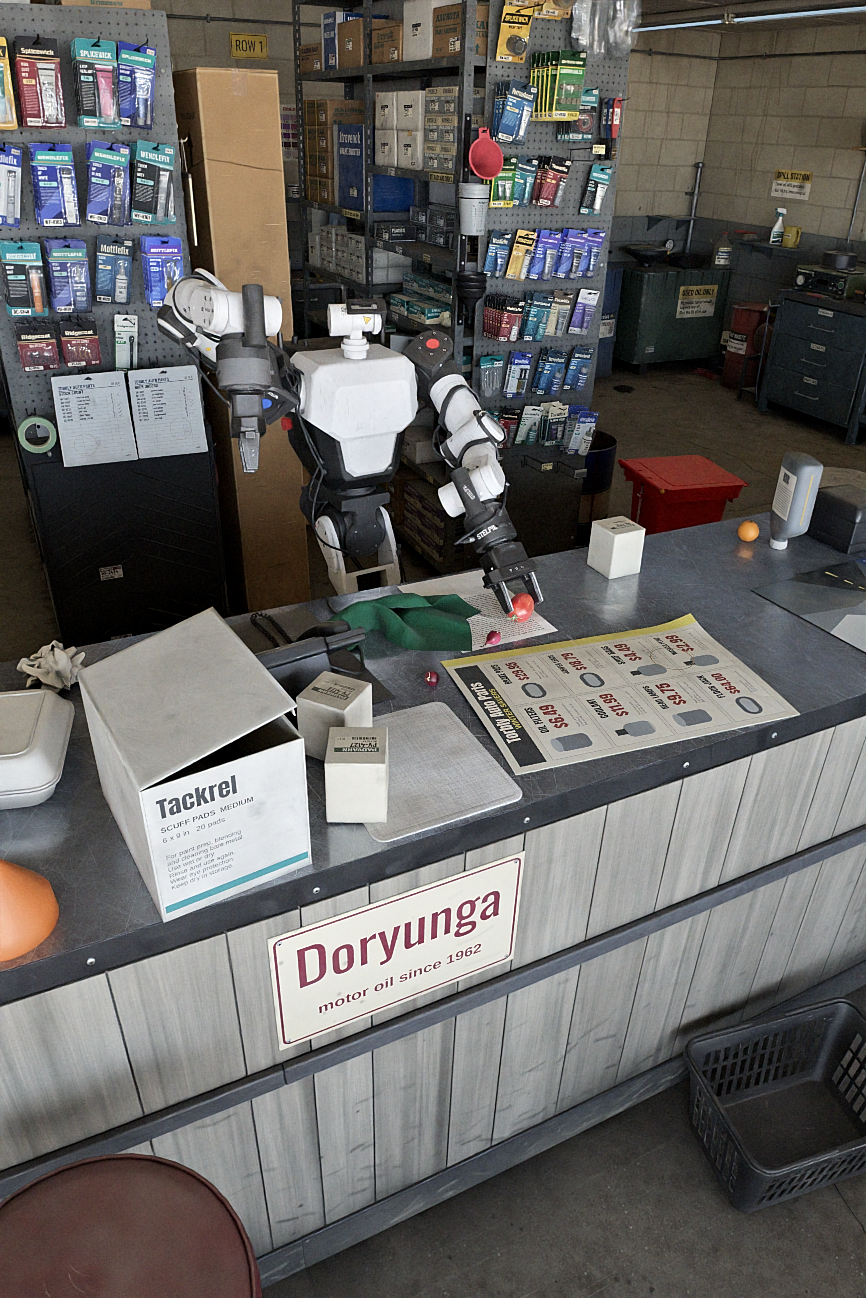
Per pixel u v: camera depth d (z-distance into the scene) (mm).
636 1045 1810
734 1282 1626
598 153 3178
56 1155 1176
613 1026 1724
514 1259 1656
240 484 3336
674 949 1687
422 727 1436
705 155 7683
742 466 5687
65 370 2817
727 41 7194
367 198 3928
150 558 3146
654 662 1621
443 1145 1649
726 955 1799
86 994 1077
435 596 1776
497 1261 1652
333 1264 1639
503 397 3698
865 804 1762
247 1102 1321
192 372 2845
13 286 2524
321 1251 1627
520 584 1897
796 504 1974
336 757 1194
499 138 3053
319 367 1907
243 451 1449
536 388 3739
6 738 1249
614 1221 1720
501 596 1721
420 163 3492
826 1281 1627
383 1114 1505
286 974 1220
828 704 1529
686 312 7624
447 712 1475
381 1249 1666
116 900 1104
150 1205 980
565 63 2962
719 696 1532
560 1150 1843
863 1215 1733
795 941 1920
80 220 2637
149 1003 1132
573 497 4119
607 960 1593
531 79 3111
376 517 2197
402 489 4353
